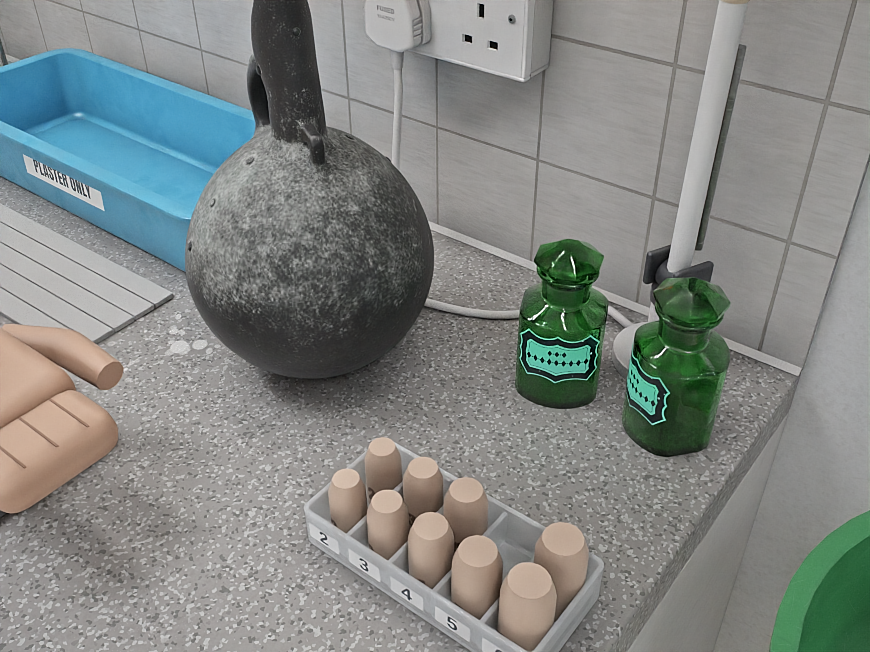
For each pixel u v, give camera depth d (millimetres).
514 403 630
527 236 750
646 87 614
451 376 654
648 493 562
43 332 547
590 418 617
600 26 613
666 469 578
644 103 621
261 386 648
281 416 622
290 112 542
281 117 545
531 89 675
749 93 571
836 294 612
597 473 576
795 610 434
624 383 645
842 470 680
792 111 560
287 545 534
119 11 957
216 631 488
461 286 744
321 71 808
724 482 571
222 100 867
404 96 759
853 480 678
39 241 799
